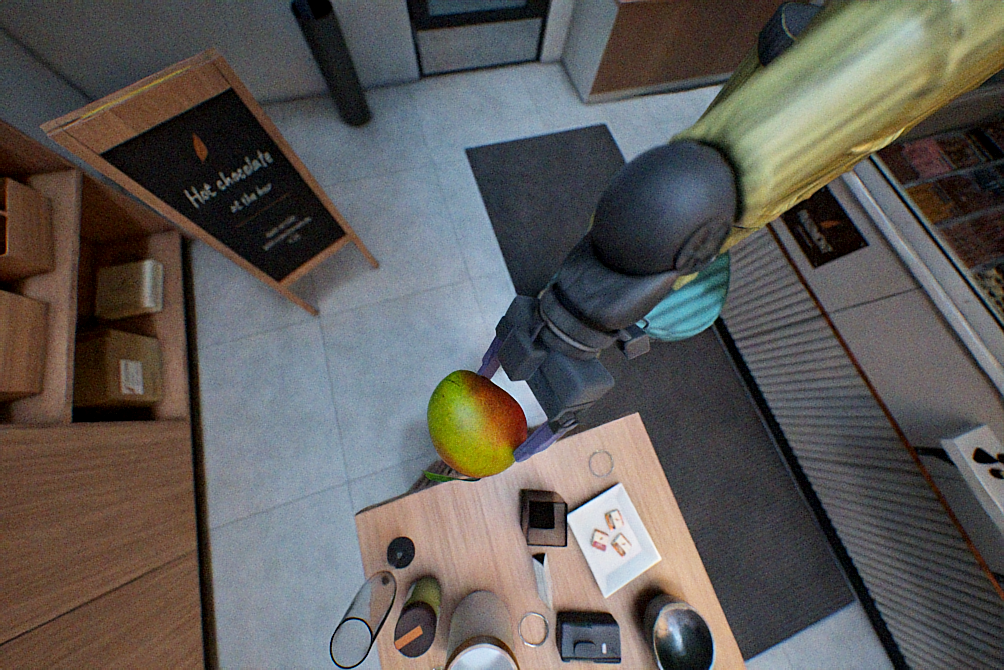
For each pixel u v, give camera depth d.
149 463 1.015
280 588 1.142
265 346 1.388
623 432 0.621
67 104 1.421
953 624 0.989
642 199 0.135
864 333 0.997
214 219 0.931
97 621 0.789
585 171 1.835
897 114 0.125
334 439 1.302
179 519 1.056
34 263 0.909
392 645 0.493
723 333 1.571
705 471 1.393
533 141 1.868
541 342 0.212
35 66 1.334
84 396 1.013
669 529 0.577
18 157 0.980
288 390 1.343
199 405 1.296
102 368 1.043
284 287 1.238
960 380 0.830
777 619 1.248
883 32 0.110
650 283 0.153
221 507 1.199
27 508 0.729
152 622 0.900
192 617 1.008
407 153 1.763
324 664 1.090
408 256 1.577
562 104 1.979
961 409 0.843
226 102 0.794
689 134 0.145
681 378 1.511
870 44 0.111
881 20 0.111
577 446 0.606
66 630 0.733
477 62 1.959
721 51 1.939
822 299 1.082
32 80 1.307
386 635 0.496
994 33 0.110
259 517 1.200
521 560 0.542
